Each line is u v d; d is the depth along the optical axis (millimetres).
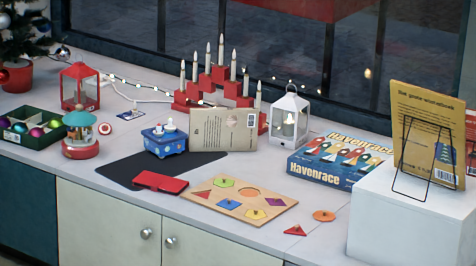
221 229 3007
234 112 3440
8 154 3433
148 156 3429
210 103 3883
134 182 3227
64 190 3335
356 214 2833
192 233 3077
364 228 2833
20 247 3556
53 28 4424
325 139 3479
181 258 3137
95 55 4309
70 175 3296
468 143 3066
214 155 3458
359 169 3276
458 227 2666
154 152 3416
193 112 3416
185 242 3106
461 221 2656
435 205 2722
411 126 2766
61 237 3418
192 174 3325
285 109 3491
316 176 3295
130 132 3607
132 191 3199
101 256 3338
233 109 3443
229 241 3005
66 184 3320
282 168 3395
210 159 3428
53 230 3429
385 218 2784
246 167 3390
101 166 3344
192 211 3096
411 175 2862
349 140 3480
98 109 3783
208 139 3464
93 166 3348
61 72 3710
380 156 3373
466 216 2675
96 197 3261
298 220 3074
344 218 3097
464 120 2637
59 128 3504
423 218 2717
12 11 3806
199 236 3065
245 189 3236
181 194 3175
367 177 2858
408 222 2747
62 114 3727
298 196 3216
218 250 3041
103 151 3455
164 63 4138
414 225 2739
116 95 3916
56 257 3466
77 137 3436
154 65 4171
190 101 3809
